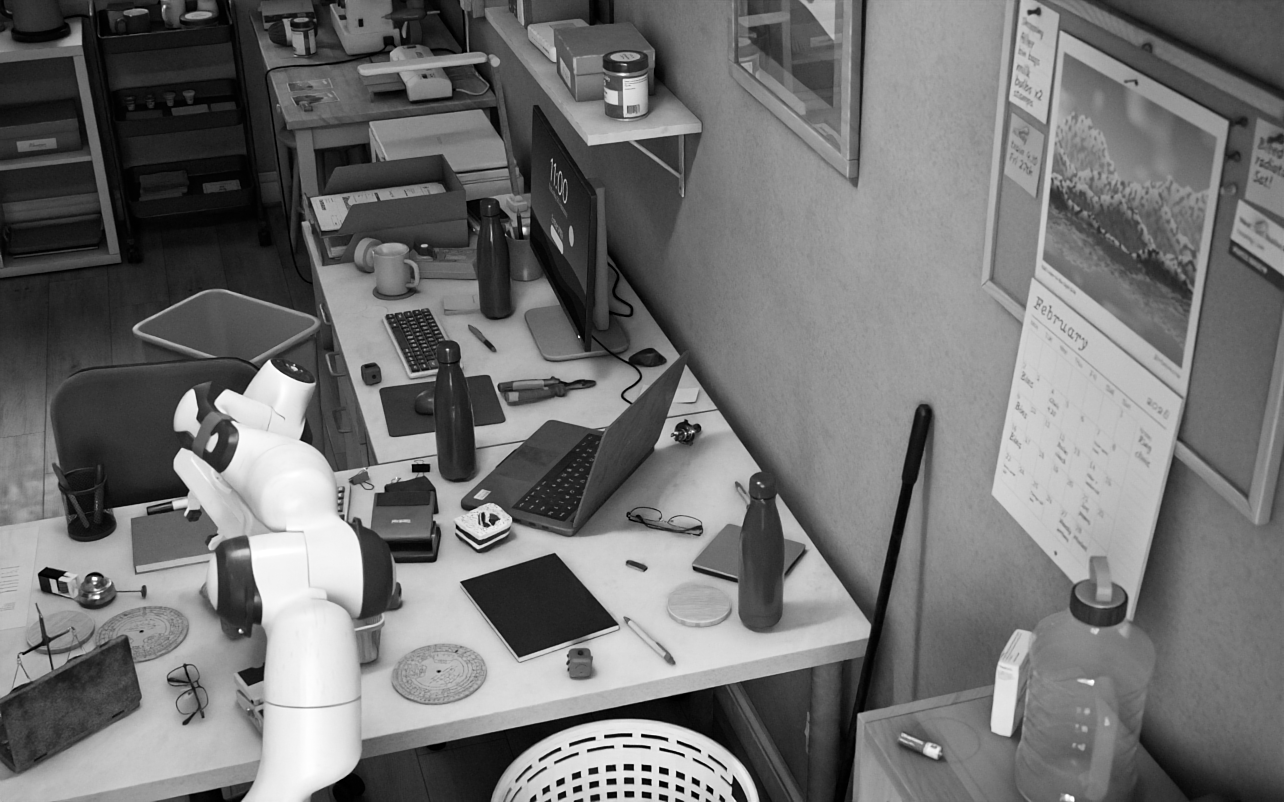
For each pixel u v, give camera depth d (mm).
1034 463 1965
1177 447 1698
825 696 2658
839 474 2691
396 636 2579
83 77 5340
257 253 5720
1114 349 1785
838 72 2409
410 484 2873
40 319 5291
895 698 2606
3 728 2387
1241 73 1521
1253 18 1501
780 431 2941
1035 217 1920
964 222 2120
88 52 5682
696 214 3225
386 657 2533
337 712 1879
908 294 2322
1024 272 1965
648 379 3305
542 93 4375
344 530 1993
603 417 3173
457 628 2594
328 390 4841
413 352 3396
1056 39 1813
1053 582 2038
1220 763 1741
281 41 5281
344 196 3977
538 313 3545
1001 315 2062
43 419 4718
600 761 2688
